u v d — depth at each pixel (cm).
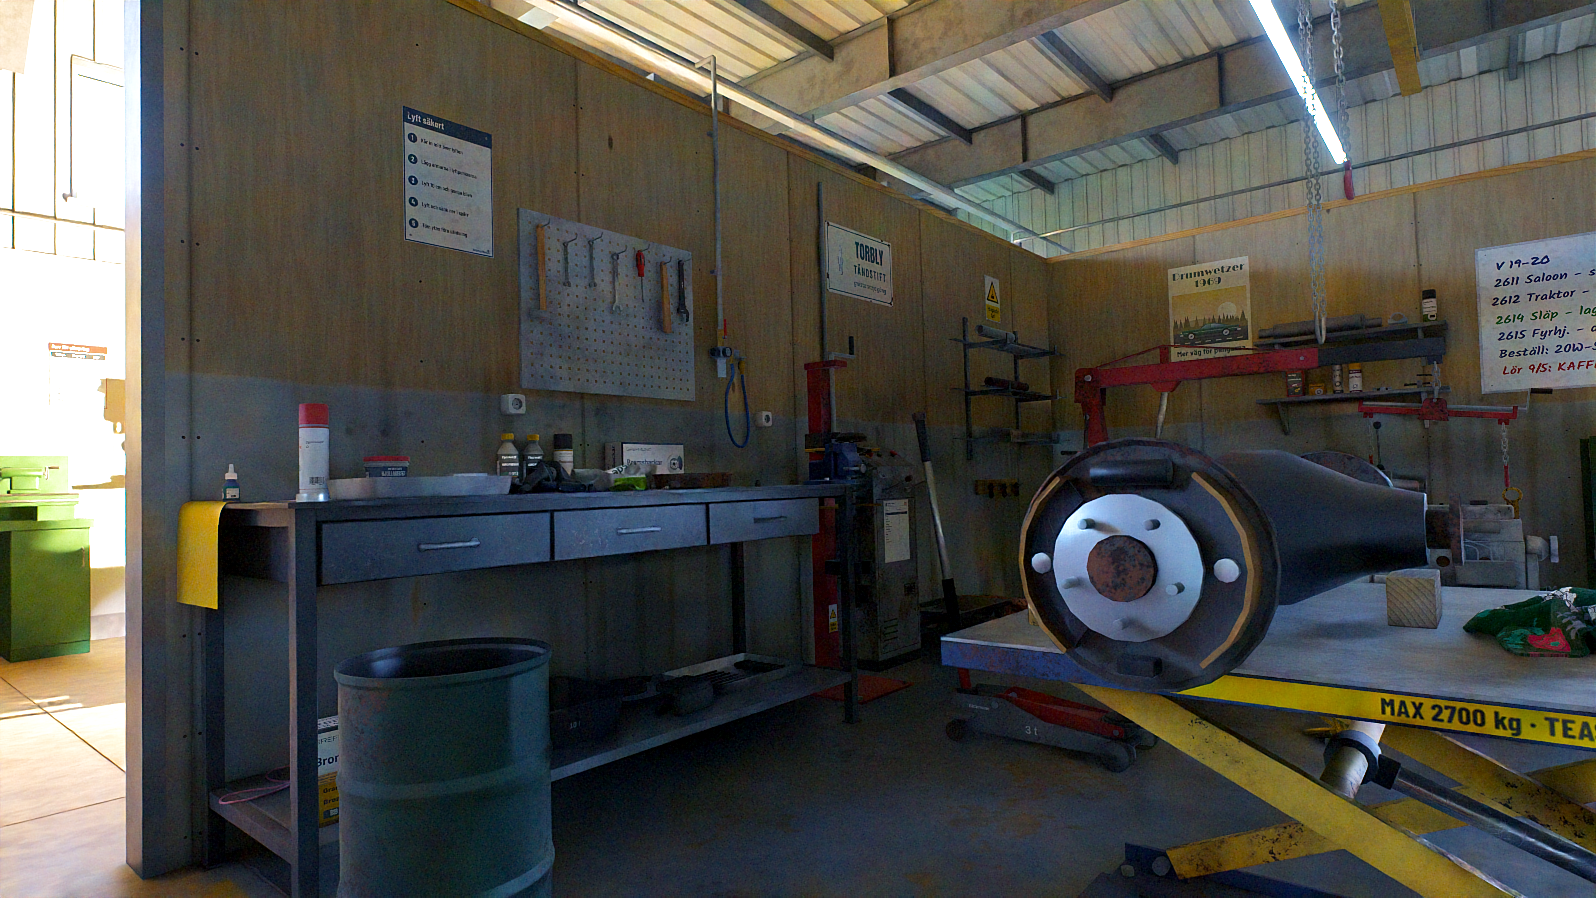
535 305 291.6
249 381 225.0
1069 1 644.6
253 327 226.3
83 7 569.3
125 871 207.6
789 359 398.5
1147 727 128.4
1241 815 222.0
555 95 303.7
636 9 721.5
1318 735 286.5
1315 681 97.3
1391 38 451.7
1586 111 834.7
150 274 209.1
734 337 370.2
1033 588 97.4
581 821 230.6
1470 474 474.1
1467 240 475.7
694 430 349.3
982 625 137.1
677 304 342.7
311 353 237.1
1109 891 175.6
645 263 330.6
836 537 415.9
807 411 407.3
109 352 570.6
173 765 208.7
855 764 270.6
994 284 567.2
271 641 226.4
